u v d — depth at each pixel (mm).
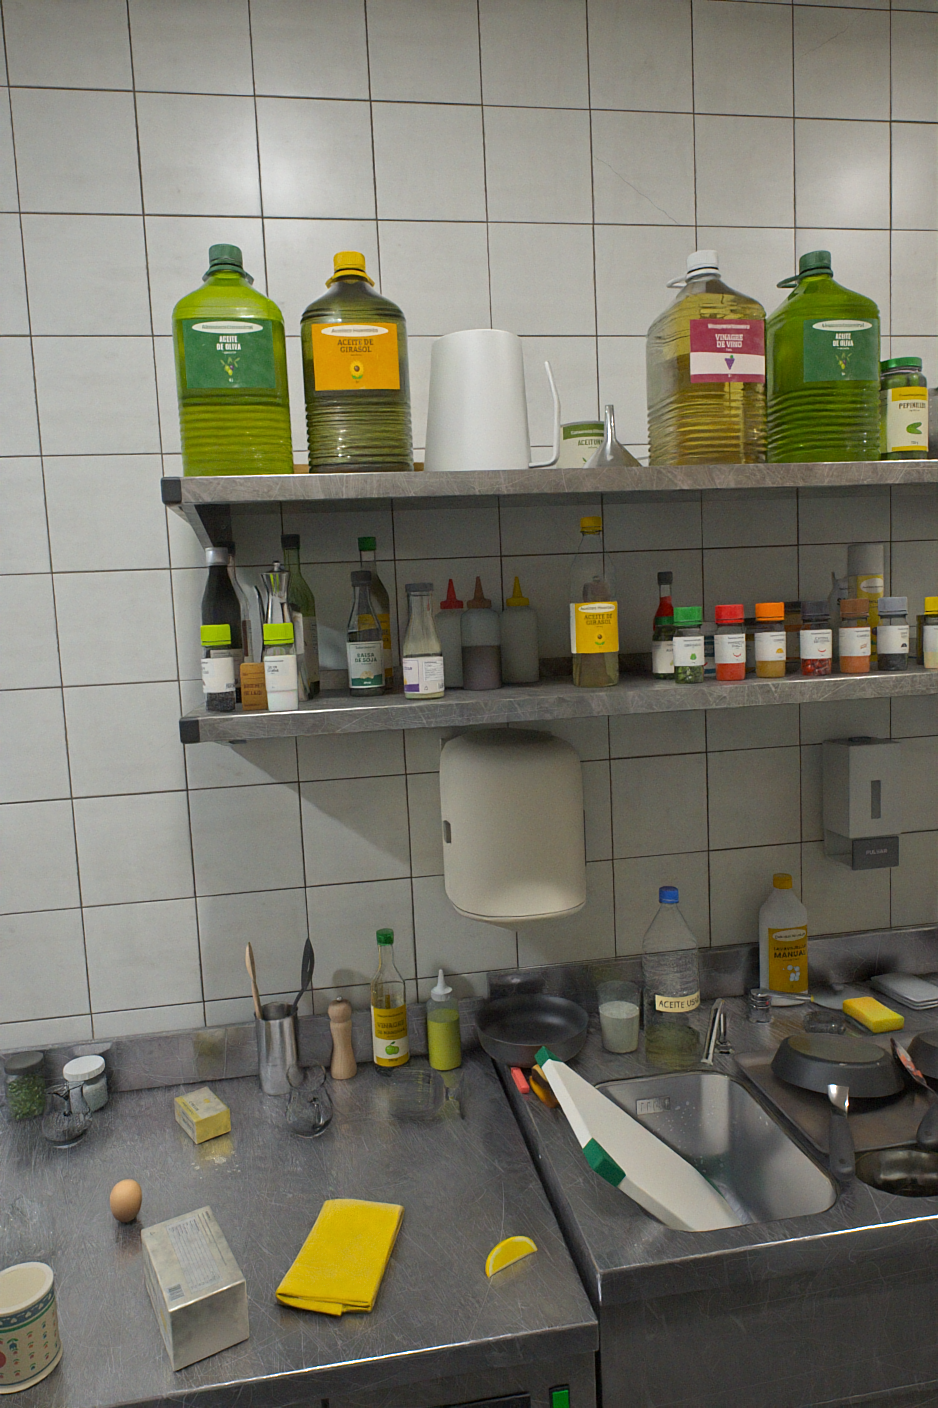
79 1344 1058
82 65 1495
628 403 1688
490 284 1630
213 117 1533
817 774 1815
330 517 1622
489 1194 1296
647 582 1724
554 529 1687
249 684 1291
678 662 1395
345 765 1665
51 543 1553
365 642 1423
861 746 1708
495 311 1635
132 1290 1141
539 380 1658
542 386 1660
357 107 1568
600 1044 1635
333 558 1629
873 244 1735
